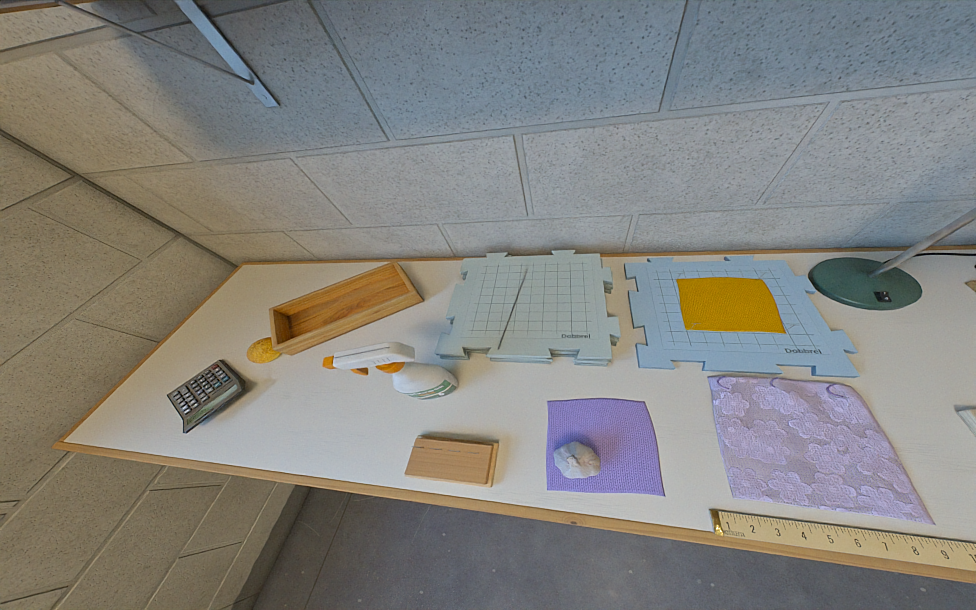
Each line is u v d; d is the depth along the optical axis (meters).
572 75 0.386
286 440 0.518
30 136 0.558
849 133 0.418
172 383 0.638
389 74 0.405
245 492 0.975
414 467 0.437
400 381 0.433
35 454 0.592
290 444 0.512
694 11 0.323
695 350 0.506
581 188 0.546
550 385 0.514
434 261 0.779
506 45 0.364
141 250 0.734
